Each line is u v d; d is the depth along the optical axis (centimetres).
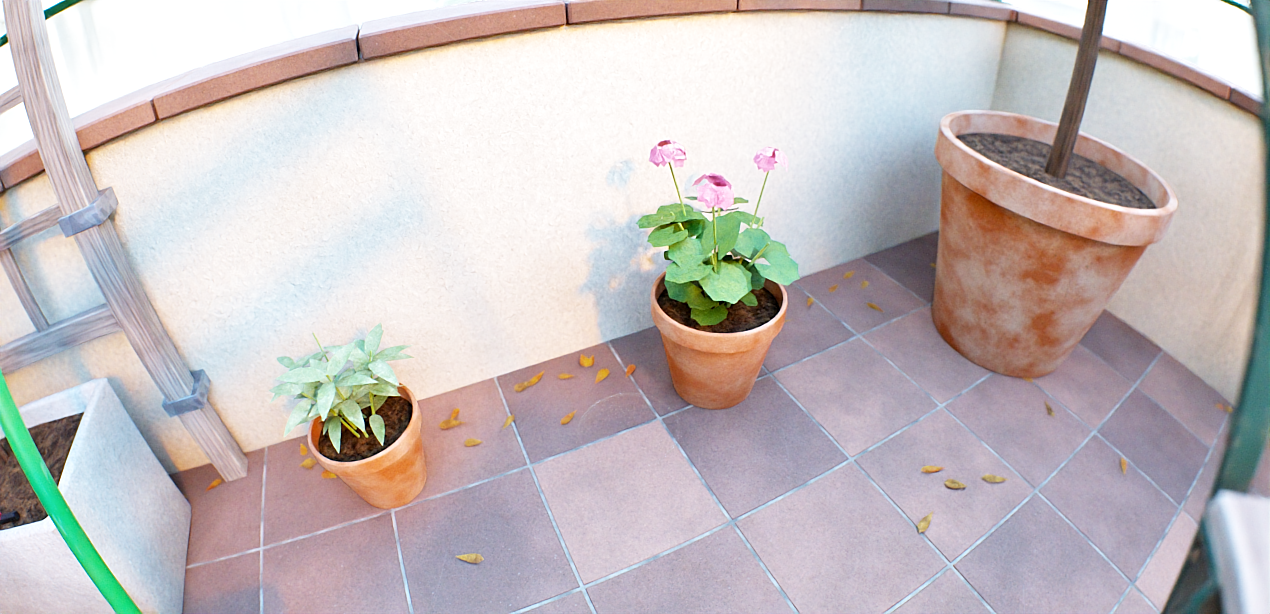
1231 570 9.6
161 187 50.8
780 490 67.4
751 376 76.4
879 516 62.6
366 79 56.7
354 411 55.3
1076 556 52.6
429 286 74.4
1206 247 68.6
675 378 80.0
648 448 74.5
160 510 54.3
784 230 98.9
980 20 92.6
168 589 49.0
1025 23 90.9
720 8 68.4
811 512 64.3
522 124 68.2
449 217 70.5
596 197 78.7
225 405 68.4
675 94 75.1
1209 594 10.6
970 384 80.0
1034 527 57.4
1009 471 65.3
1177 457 60.6
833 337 91.9
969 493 63.5
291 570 57.7
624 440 75.9
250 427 72.1
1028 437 69.7
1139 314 86.0
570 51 65.6
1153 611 42.9
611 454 73.9
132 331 51.8
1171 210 54.2
